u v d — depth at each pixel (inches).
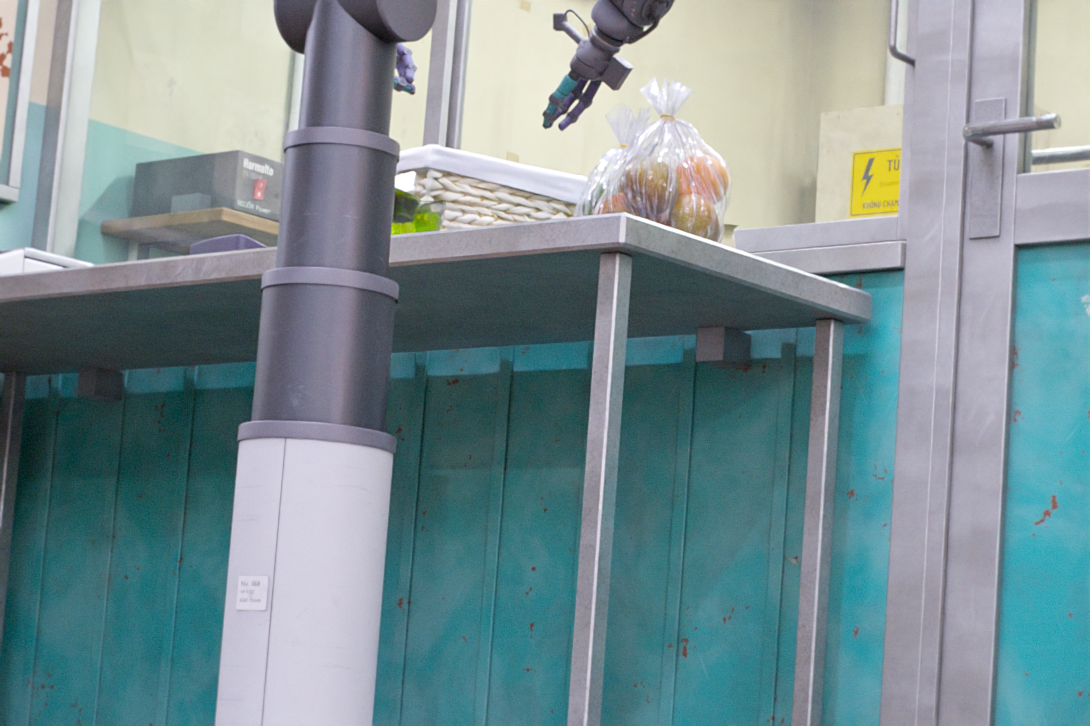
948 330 129.18
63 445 166.33
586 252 119.62
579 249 119.17
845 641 130.05
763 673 132.41
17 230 170.36
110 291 137.42
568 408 142.62
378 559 110.47
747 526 134.55
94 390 162.06
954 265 129.54
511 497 144.02
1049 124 125.16
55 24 173.09
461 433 146.84
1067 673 123.47
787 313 130.13
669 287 125.99
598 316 118.91
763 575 133.52
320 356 110.08
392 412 150.14
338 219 111.30
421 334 143.18
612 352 118.23
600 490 117.35
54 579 164.94
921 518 128.46
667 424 138.54
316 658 108.08
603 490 117.39
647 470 138.85
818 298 128.02
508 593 143.12
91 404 165.34
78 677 162.29
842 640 130.16
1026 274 128.08
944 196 130.51
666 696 135.71
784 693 131.68
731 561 134.81
